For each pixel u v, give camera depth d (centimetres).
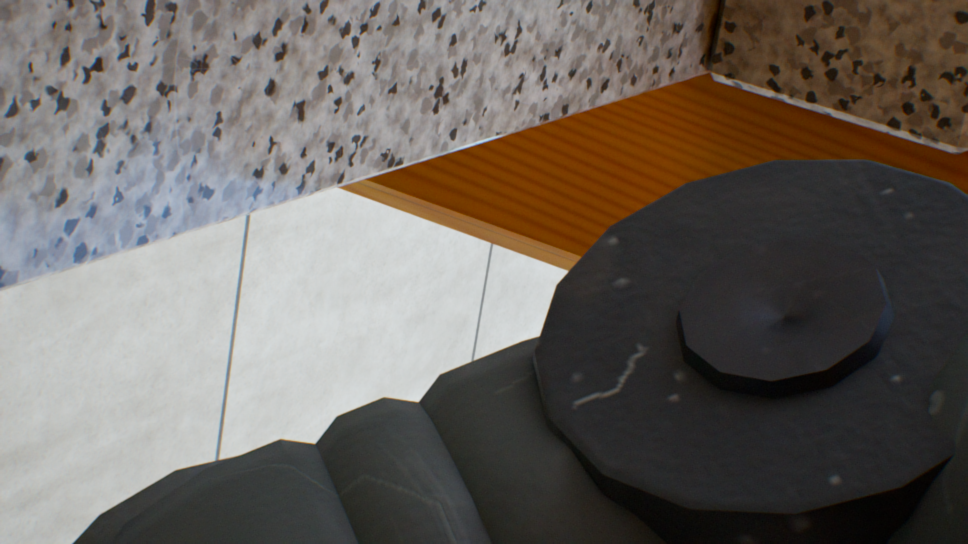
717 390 6.2
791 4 48.2
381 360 233.1
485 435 6.3
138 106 33.3
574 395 6.3
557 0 43.1
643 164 55.0
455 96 41.0
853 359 6.1
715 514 5.9
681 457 6.0
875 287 6.3
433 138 40.8
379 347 231.9
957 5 46.3
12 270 32.0
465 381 6.6
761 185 6.8
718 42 49.3
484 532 6.1
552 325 6.5
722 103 53.5
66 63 31.6
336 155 38.2
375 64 38.4
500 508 6.1
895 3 47.0
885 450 5.9
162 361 200.2
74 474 194.3
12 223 31.7
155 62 33.3
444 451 6.4
